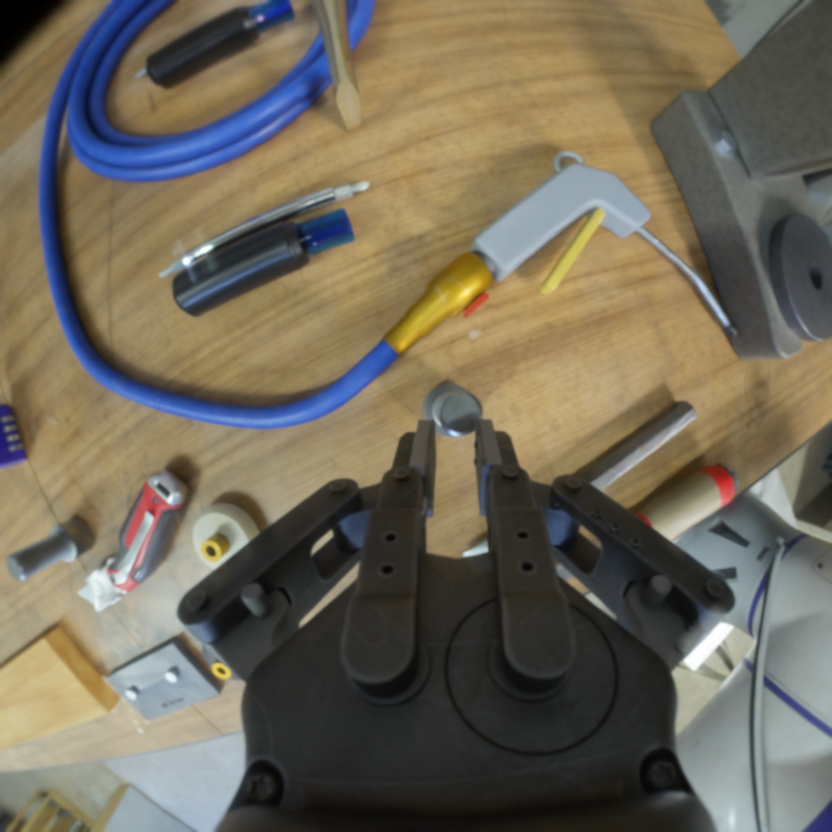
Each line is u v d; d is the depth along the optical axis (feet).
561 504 0.309
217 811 4.451
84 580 0.594
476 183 0.581
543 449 0.728
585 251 0.648
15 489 0.504
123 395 0.510
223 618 0.197
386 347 0.569
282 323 0.584
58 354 0.479
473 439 0.697
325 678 0.167
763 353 0.675
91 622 0.617
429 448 0.379
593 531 0.281
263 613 0.215
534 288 0.650
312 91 0.431
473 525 0.738
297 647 0.181
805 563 0.895
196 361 0.564
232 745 4.099
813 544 0.934
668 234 0.667
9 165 0.298
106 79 0.309
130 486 0.583
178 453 0.594
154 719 0.710
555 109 0.558
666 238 0.668
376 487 0.339
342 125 0.503
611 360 0.711
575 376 0.705
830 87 0.238
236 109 0.444
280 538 0.253
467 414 0.470
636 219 0.578
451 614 0.208
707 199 0.584
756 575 1.046
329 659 0.177
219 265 0.456
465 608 0.212
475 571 0.238
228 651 0.191
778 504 1.434
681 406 0.727
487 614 0.208
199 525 0.584
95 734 0.684
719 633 1.557
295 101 0.423
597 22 0.494
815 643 0.728
